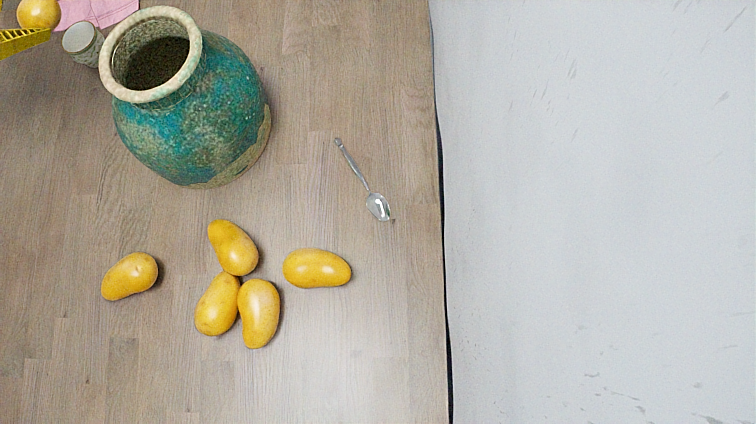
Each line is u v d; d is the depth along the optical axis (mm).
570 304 229
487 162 413
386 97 838
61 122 854
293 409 709
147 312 755
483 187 433
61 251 788
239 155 747
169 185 811
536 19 263
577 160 212
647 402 157
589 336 207
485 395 459
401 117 827
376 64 856
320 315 745
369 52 863
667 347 144
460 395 632
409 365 720
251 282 712
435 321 736
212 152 699
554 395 257
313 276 708
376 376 718
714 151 116
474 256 490
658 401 149
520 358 328
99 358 738
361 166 806
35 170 831
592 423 204
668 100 137
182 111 646
